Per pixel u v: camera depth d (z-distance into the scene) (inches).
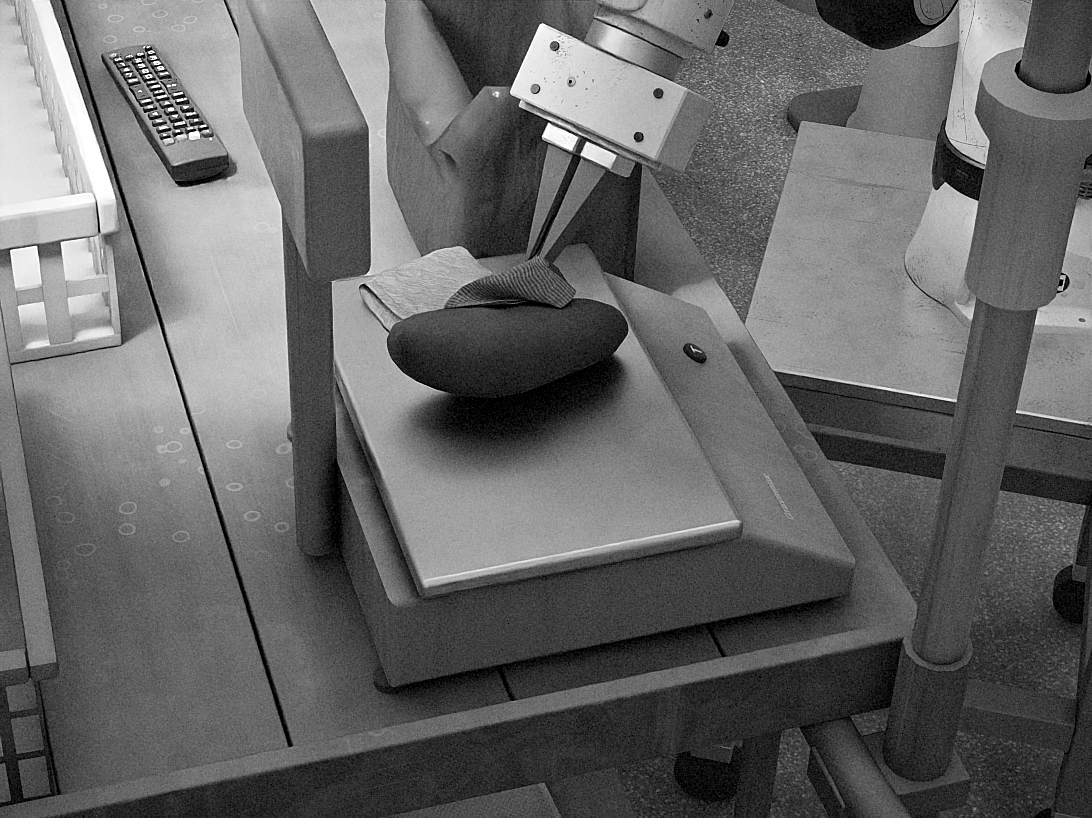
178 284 67.51
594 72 55.55
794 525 56.79
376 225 70.14
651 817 90.50
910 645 53.83
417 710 54.92
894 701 54.91
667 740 54.81
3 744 51.00
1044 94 43.54
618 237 65.60
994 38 75.21
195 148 71.17
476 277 61.02
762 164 126.14
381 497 55.67
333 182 47.60
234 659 56.00
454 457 55.69
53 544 58.88
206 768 51.24
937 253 79.58
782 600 56.94
